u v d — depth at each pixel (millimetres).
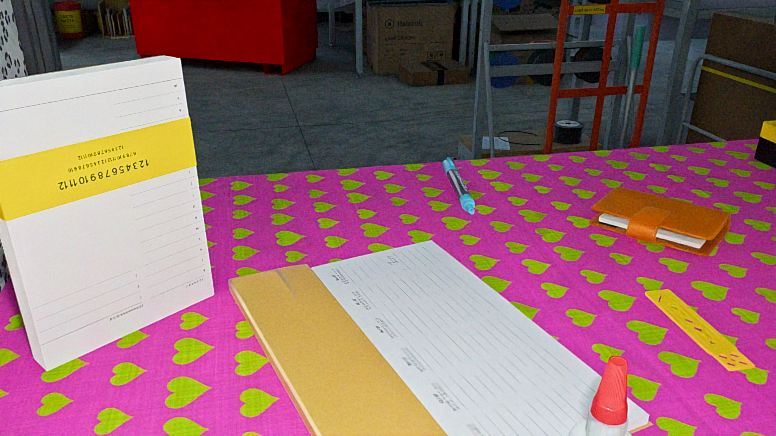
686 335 551
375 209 777
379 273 624
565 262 662
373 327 544
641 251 684
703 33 2884
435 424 439
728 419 461
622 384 337
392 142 3484
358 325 548
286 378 478
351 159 3245
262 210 773
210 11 4798
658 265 658
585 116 3928
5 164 445
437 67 4642
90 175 489
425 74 4547
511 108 4083
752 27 2237
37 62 744
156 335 547
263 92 4411
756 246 696
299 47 5037
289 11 4787
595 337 547
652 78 4800
